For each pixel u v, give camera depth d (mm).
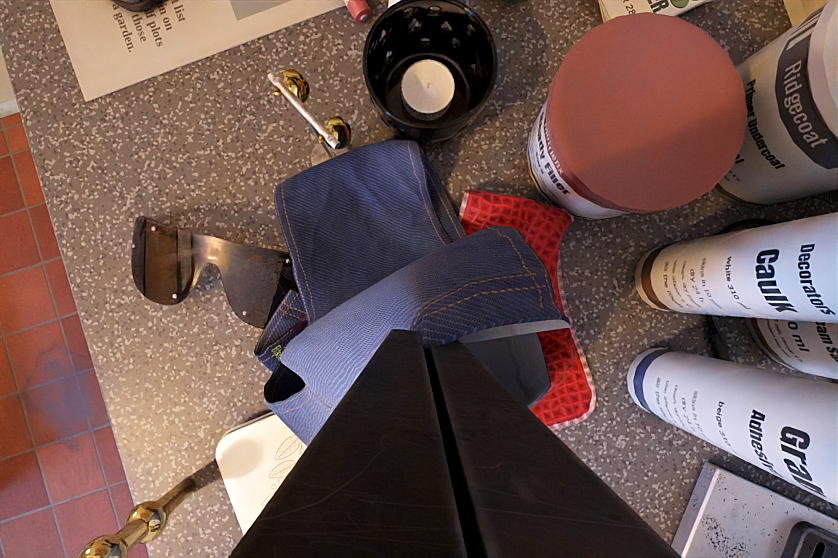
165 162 350
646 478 343
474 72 342
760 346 344
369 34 294
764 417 212
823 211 352
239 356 344
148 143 350
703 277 266
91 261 346
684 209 351
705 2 356
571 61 268
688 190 265
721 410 240
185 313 345
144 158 350
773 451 206
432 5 303
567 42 355
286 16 353
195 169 349
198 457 341
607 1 345
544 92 354
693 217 351
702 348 347
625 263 349
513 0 353
